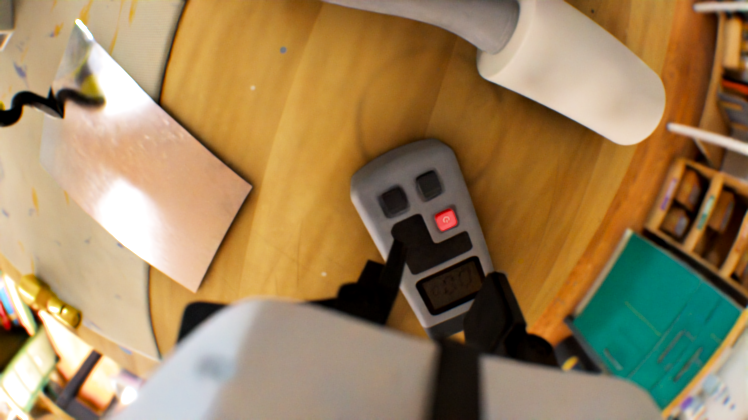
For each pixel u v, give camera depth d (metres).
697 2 0.904
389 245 0.145
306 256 0.171
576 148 0.166
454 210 0.143
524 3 0.099
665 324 0.817
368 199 0.136
